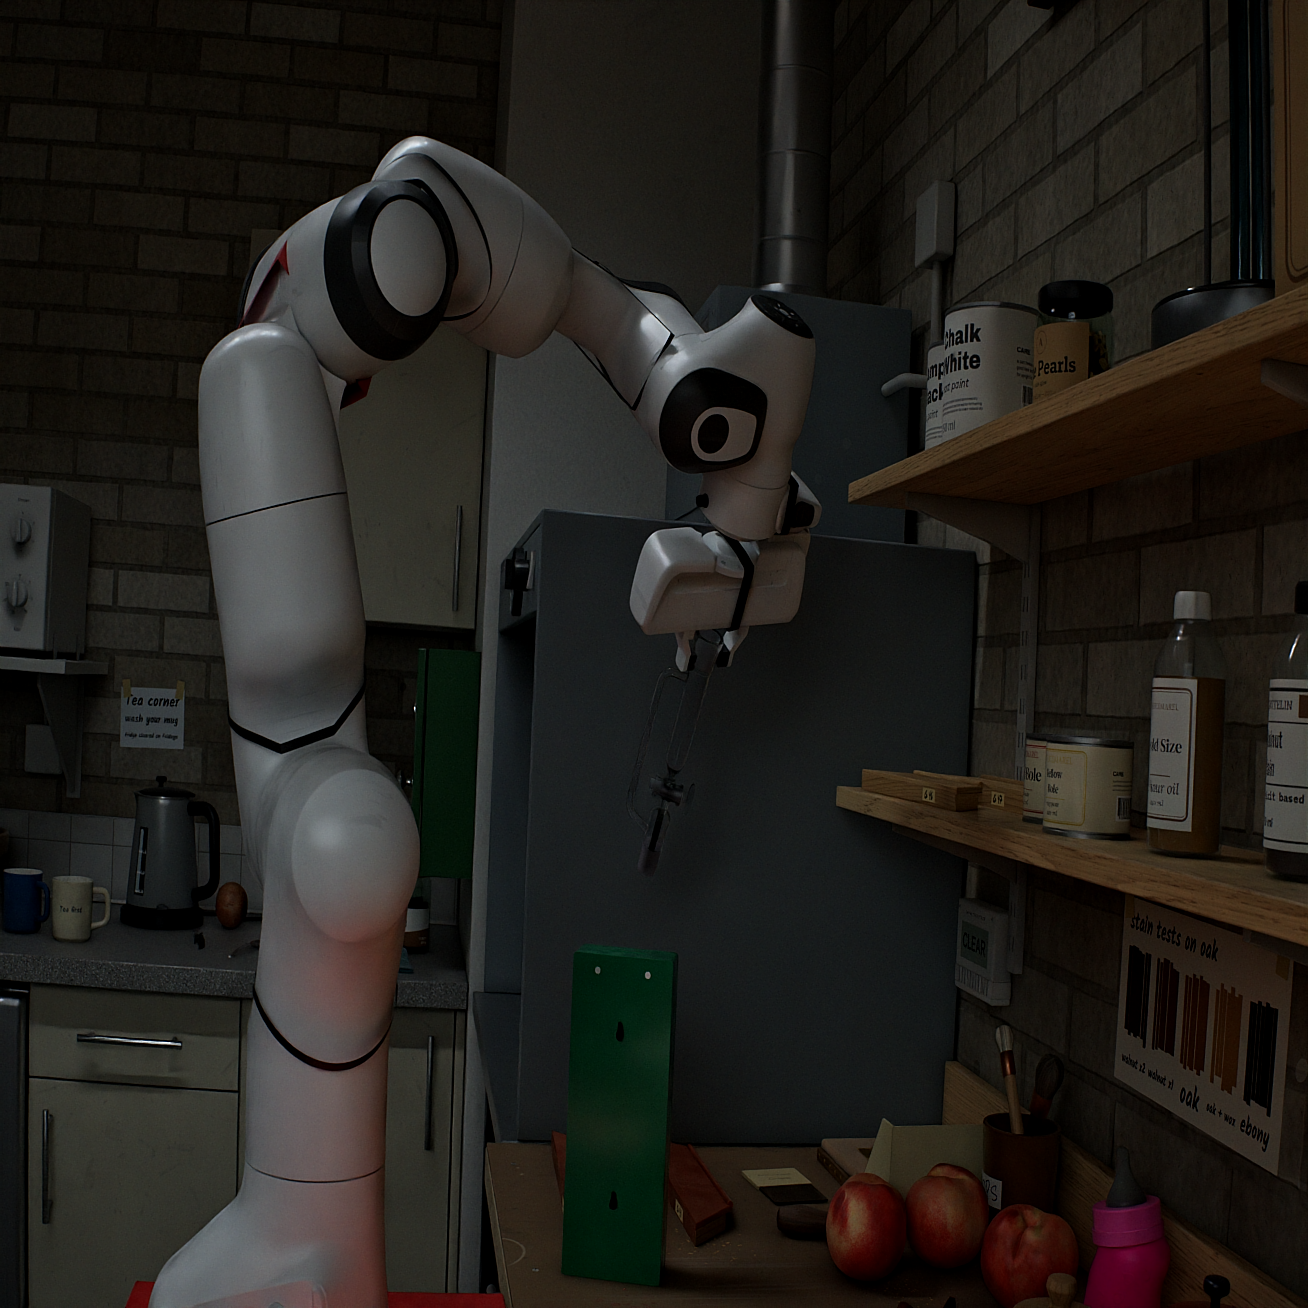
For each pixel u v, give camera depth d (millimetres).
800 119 2192
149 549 3076
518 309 1150
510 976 2580
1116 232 1496
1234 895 887
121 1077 2506
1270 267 1010
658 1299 1301
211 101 3102
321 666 1010
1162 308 1039
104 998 2502
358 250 976
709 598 1445
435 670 2587
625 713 1765
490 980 2573
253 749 1038
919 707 1835
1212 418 1118
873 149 2376
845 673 1817
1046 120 1683
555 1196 1556
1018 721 1680
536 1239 1426
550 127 2620
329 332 1014
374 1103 1022
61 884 2580
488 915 2573
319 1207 992
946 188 1971
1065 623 1592
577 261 1295
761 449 1359
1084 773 1205
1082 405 1138
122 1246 2503
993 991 1677
